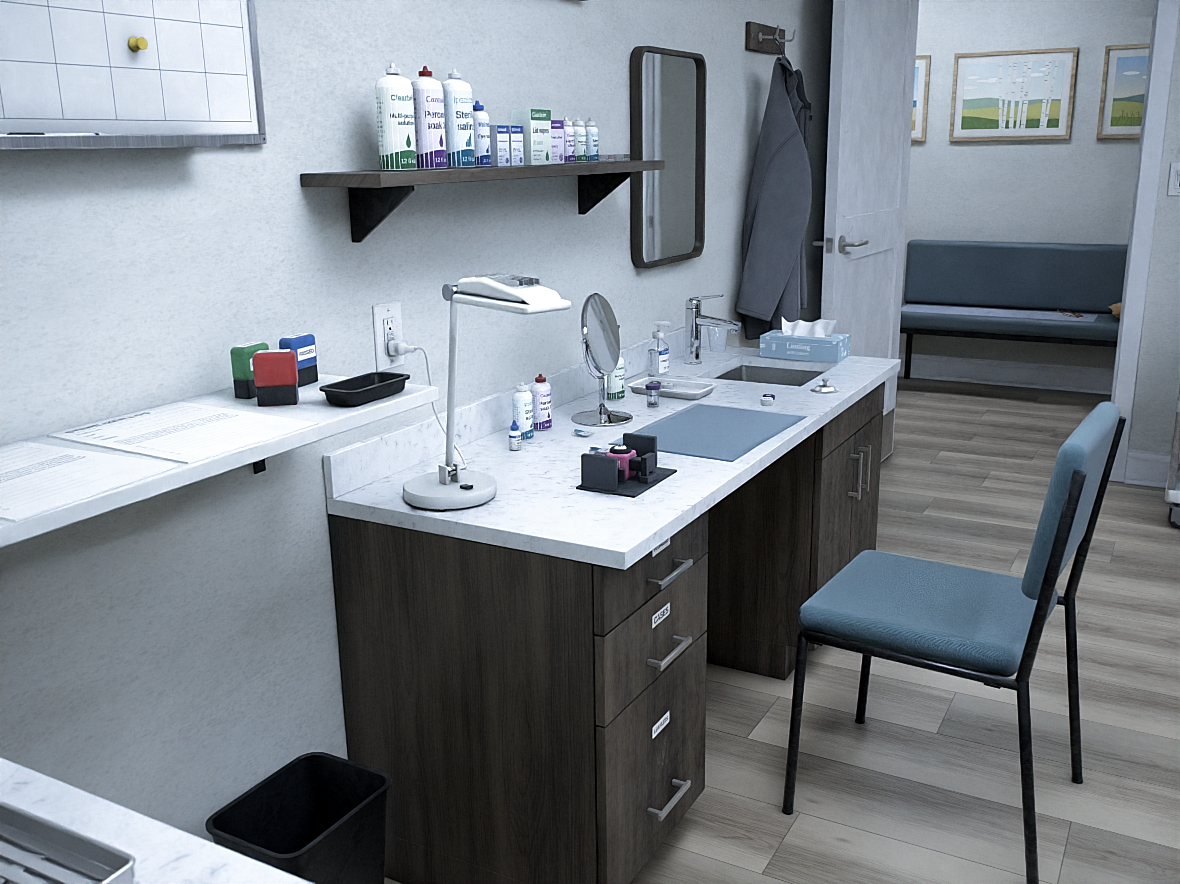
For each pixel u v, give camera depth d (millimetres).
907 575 2346
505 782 1905
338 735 2063
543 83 2427
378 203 1890
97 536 1550
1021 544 3798
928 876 2095
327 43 1835
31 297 1422
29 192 1403
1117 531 3908
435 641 1908
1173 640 3057
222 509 1748
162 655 1676
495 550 1795
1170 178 4143
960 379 6363
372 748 2050
